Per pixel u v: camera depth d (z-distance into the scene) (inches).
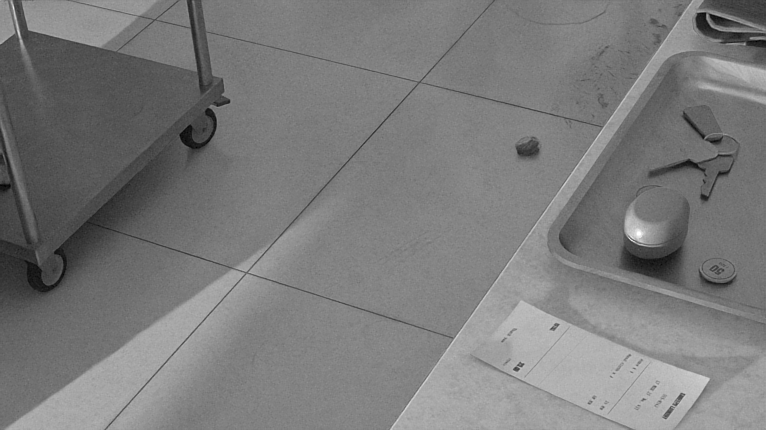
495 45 109.87
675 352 33.45
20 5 102.49
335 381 82.86
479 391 32.90
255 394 82.45
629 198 37.85
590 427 31.80
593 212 37.13
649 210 35.48
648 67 42.89
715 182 38.16
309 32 113.06
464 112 103.11
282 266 91.11
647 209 35.52
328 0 116.80
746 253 35.84
